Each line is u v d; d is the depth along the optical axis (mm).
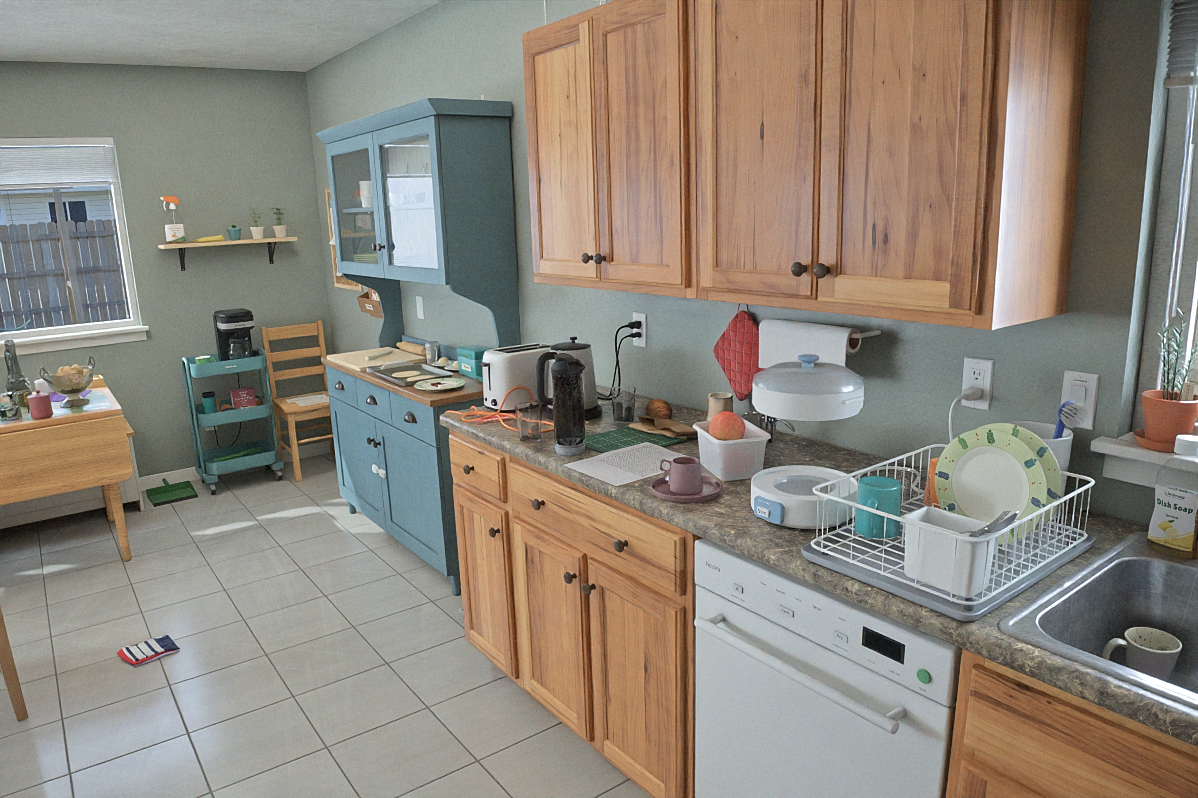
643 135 2060
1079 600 1300
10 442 3327
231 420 4641
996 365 1734
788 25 1643
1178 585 1360
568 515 2070
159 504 4529
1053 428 1634
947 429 1856
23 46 3742
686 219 1993
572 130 2299
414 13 3610
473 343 3697
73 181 4320
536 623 2328
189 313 4778
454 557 3290
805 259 1705
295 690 2698
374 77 4104
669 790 1910
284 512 4359
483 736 2434
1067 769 1101
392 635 3045
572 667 2202
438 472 3182
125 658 2890
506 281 3243
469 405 3210
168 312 4709
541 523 2202
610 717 2086
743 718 1677
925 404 1892
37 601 3377
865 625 1372
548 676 2324
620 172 2159
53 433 3419
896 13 1446
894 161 1505
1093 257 1535
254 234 4799
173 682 2756
